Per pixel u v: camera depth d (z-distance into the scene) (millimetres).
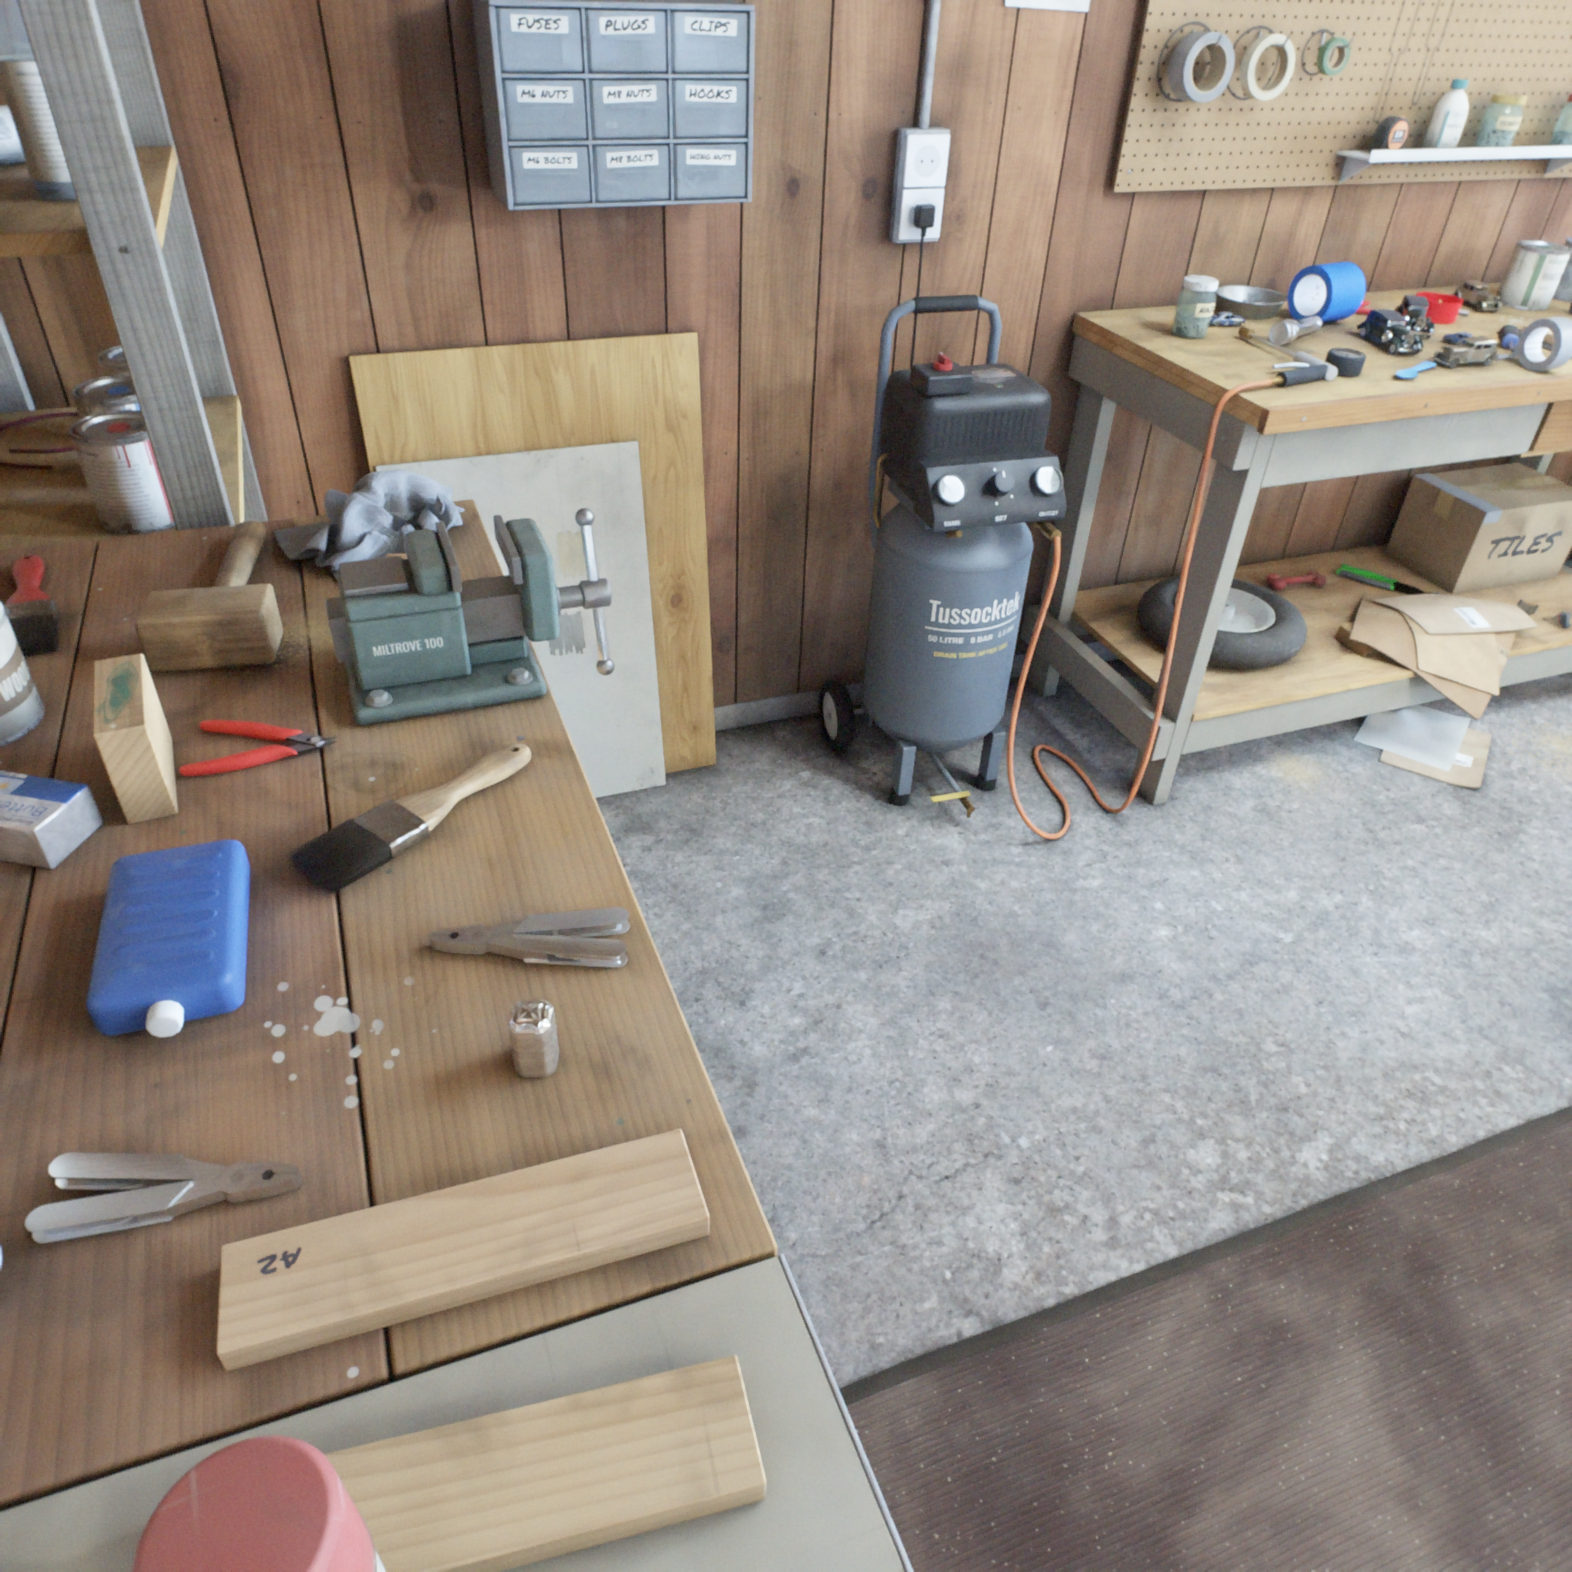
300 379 1981
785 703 2767
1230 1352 1582
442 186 1890
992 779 2578
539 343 2075
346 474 2099
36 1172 689
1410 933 2274
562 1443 561
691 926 2213
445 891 898
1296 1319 1624
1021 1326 1601
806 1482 569
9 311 1779
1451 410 2131
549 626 1107
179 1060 759
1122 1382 1544
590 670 2384
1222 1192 1790
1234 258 2499
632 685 2432
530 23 1669
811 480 2444
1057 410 2562
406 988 817
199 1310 626
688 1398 581
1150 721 2459
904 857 2400
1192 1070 1980
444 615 1067
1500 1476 1467
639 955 851
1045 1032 2035
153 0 1631
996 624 2292
